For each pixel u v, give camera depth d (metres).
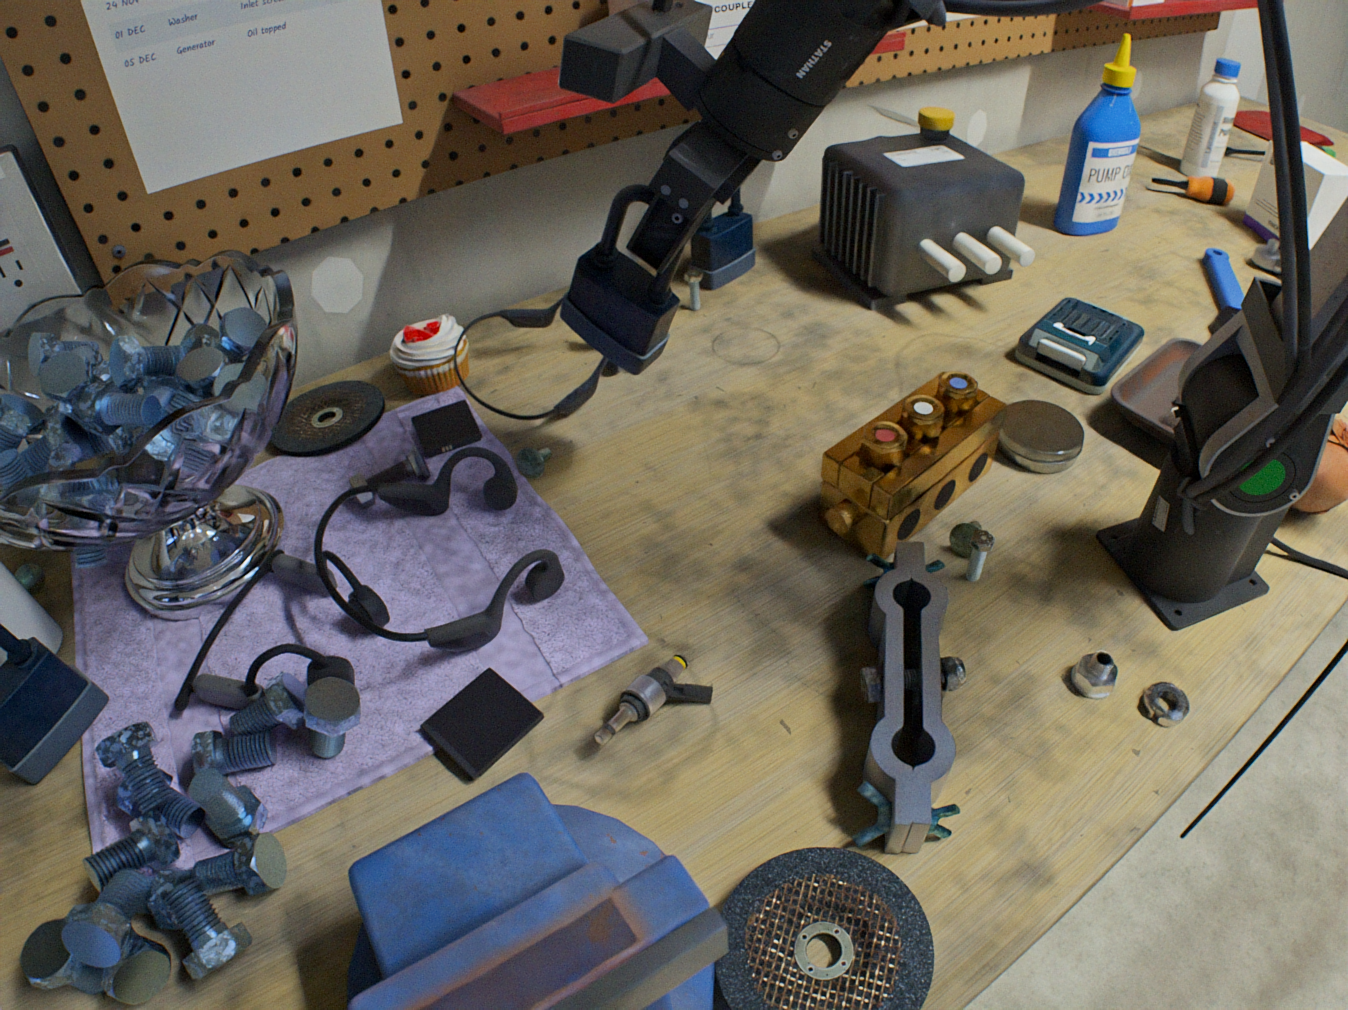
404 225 0.677
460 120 0.629
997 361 0.690
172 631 0.490
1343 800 1.247
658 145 0.777
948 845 0.386
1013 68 0.995
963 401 0.531
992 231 0.727
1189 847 1.220
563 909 0.229
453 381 0.671
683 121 0.750
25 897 0.359
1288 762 1.314
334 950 0.351
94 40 0.443
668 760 0.428
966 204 0.700
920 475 0.497
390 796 0.413
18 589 0.453
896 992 0.326
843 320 0.742
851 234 0.751
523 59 0.628
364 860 0.313
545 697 0.459
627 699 0.434
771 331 0.730
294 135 0.558
